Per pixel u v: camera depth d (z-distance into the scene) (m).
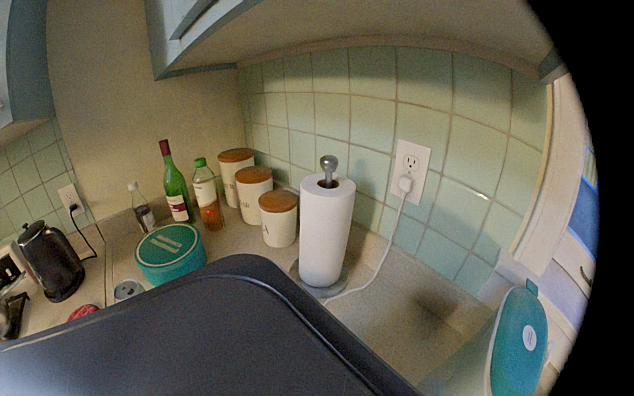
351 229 0.506
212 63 0.604
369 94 0.341
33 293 0.504
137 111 0.598
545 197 0.087
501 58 0.086
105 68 0.475
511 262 0.154
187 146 0.742
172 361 0.063
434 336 0.287
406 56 0.236
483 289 0.219
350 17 0.194
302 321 0.078
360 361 0.062
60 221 0.581
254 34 0.306
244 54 0.515
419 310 0.349
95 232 0.658
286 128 0.606
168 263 0.477
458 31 0.111
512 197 0.155
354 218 0.506
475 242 0.238
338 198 0.328
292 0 0.157
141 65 0.532
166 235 0.573
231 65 0.665
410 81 0.256
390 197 0.393
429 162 0.289
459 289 0.273
